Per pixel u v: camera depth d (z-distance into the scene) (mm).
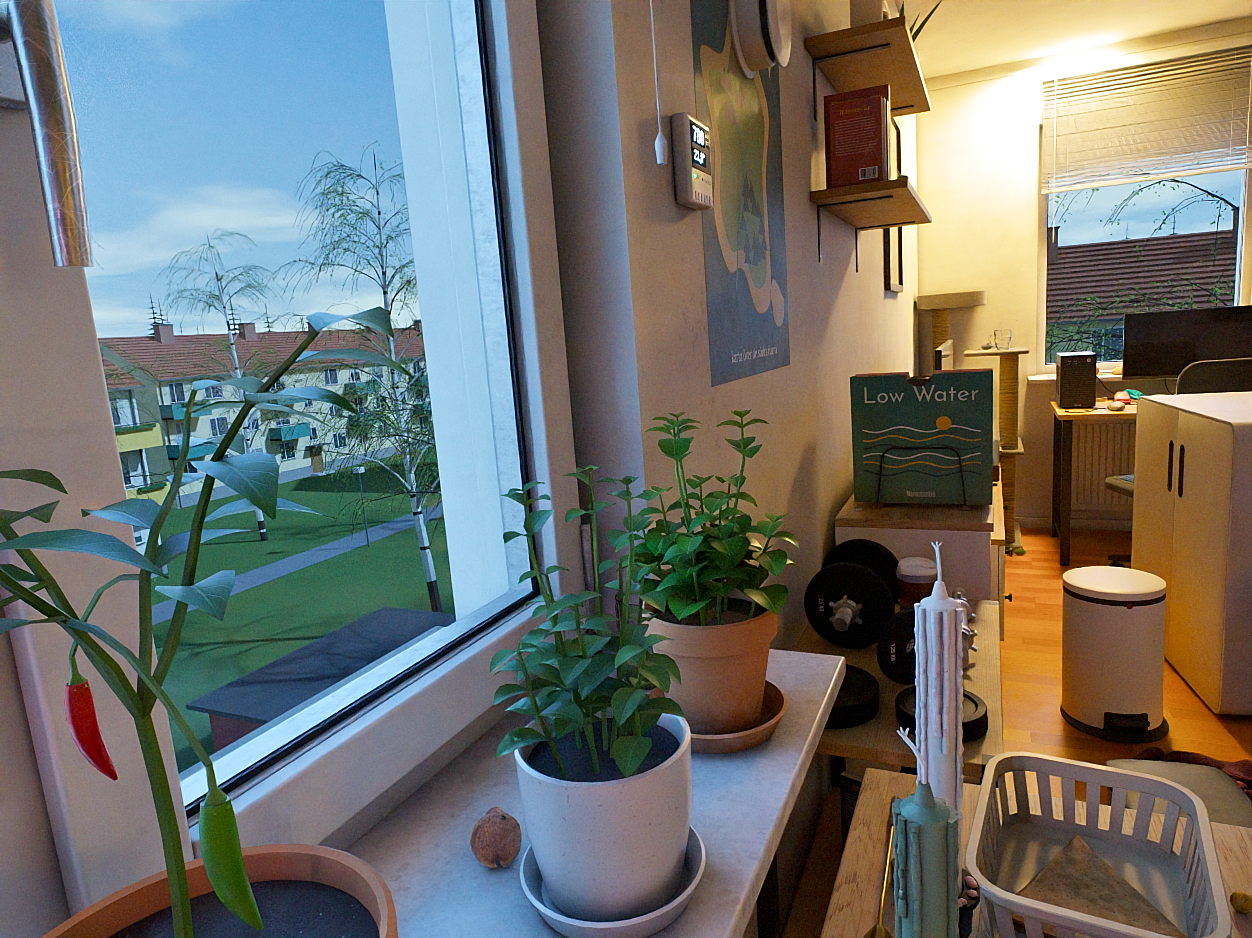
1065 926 555
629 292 883
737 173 1249
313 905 354
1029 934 571
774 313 1466
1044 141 3997
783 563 682
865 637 1456
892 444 1880
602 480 540
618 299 890
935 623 423
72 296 408
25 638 391
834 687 832
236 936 340
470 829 627
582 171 879
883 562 1580
